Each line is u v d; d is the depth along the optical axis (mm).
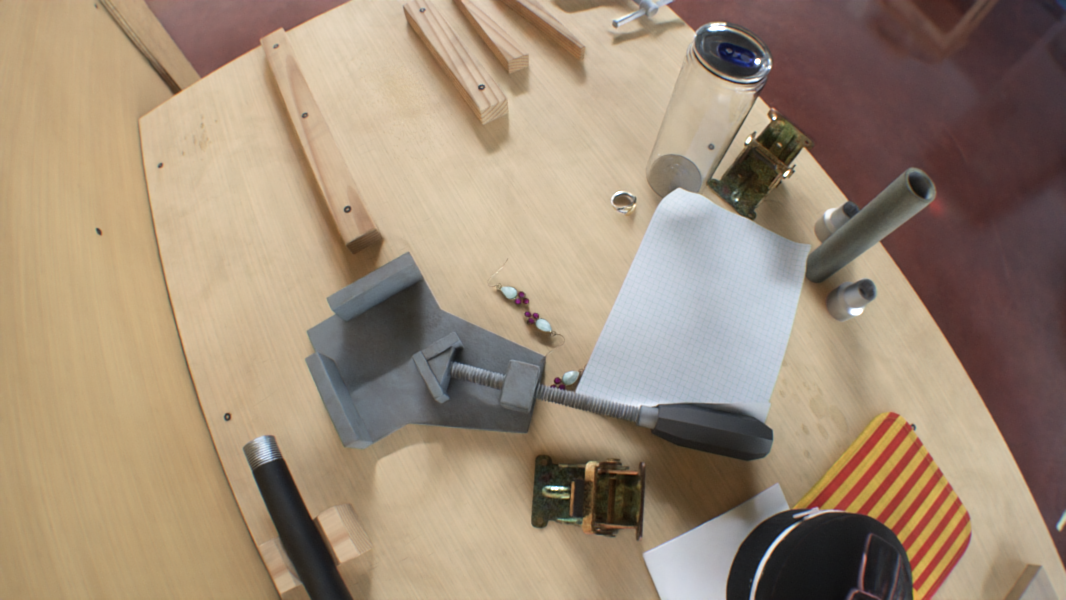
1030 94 1722
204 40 1718
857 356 379
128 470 240
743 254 407
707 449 329
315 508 338
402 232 413
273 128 452
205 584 250
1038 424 1204
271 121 455
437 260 404
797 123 1563
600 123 451
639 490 293
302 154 441
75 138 322
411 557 329
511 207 421
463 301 393
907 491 336
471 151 440
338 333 375
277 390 367
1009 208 1482
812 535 264
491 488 346
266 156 441
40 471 172
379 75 472
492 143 443
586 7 507
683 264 404
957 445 351
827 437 357
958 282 1373
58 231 264
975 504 332
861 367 376
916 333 385
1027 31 1916
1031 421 1208
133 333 315
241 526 328
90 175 332
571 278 400
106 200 346
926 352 379
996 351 1292
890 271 405
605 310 391
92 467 211
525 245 409
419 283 389
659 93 465
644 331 385
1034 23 1958
